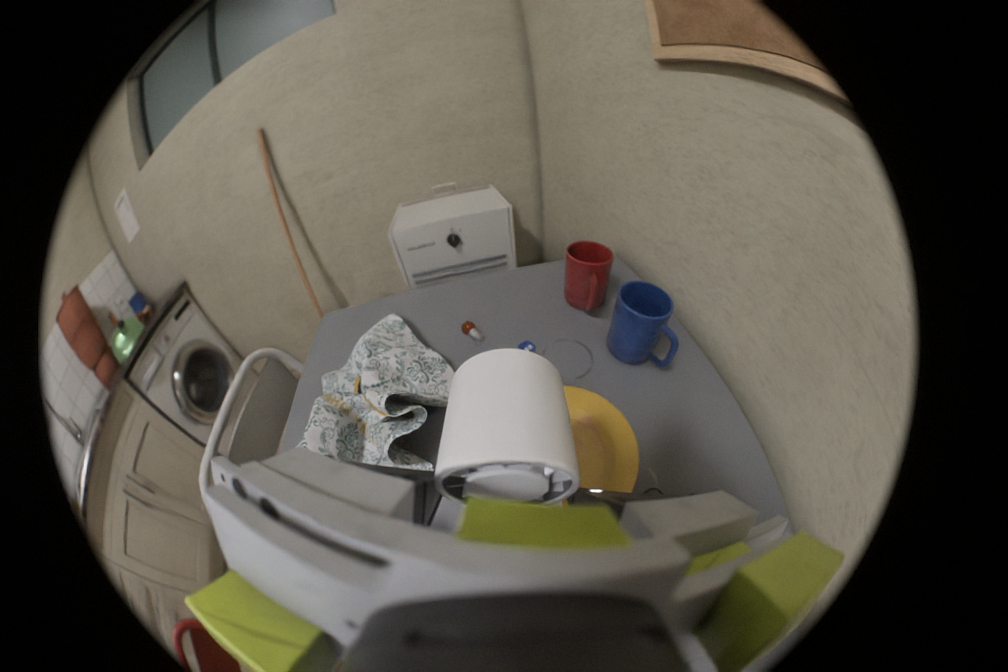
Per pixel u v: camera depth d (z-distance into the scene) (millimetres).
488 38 481
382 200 859
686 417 272
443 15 397
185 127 340
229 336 1122
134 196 354
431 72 557
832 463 76
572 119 510
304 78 456
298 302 1089
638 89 263
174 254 688
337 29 353
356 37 400
